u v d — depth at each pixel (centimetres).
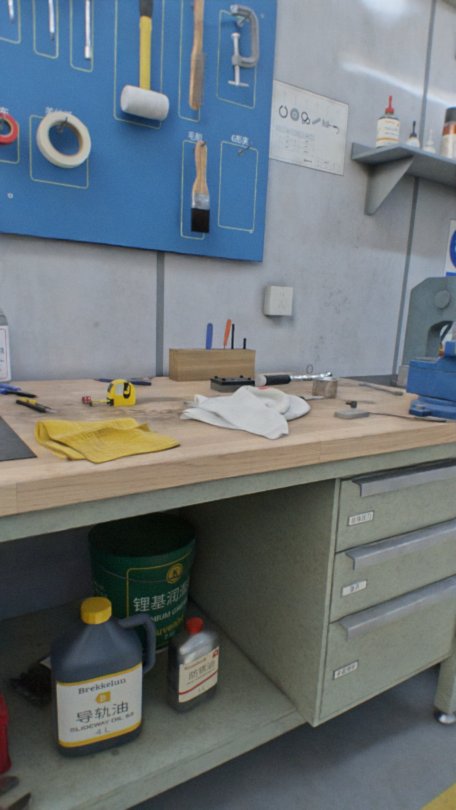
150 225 135.2
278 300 162.0
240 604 124.7
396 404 120.0
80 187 124.3
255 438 82.6
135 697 95.9
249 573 120.5
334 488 94.5
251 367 150.9
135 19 123.3
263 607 116.6
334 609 100.6
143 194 132.7
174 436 81.5
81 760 92.8
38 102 115.9
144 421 90.7
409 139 167.1
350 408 112.4
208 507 134.8
